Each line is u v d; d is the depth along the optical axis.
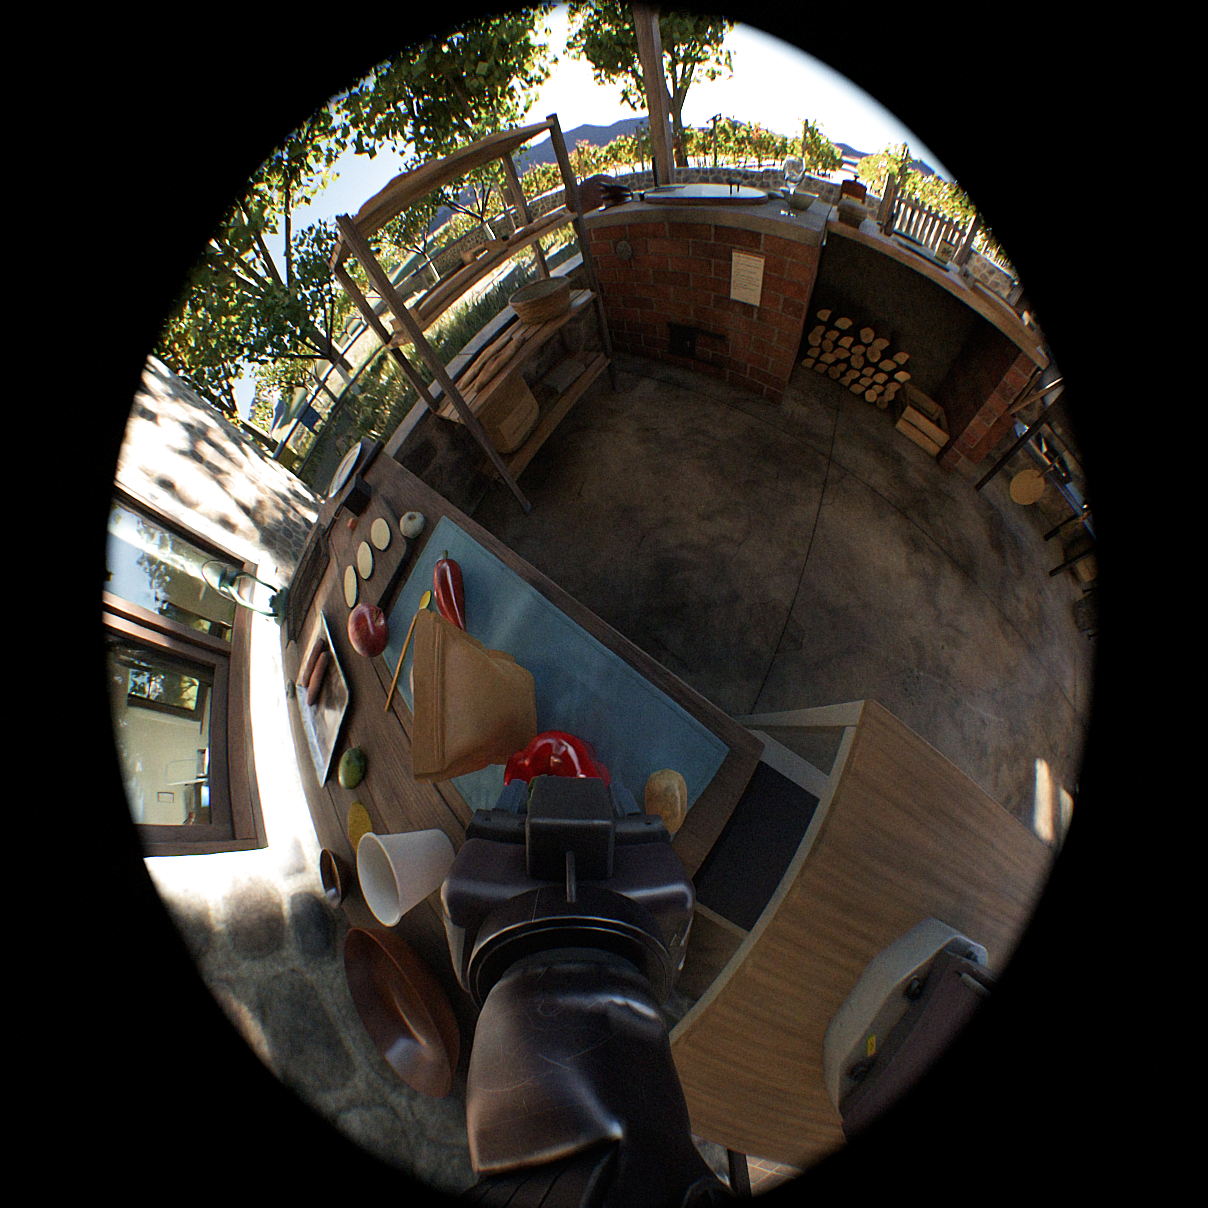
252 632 0.553
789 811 0.573
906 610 0.777
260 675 0.483
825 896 0.169
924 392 0.914
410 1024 0.177
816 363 1.192
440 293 0.555
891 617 0.797
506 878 0.075
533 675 0.311
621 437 1.373
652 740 0.262
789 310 0.780
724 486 1.151
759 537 1.049
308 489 1.981
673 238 0.818
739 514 1.098
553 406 1.296
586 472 1.359
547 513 1.346
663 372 1.462
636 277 1.093
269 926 0.149
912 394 0.870
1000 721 0.450
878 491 0.936
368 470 0.624
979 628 0.598
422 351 0.608
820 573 0.940
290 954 0.152
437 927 0.247
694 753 0.249
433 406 0.970
